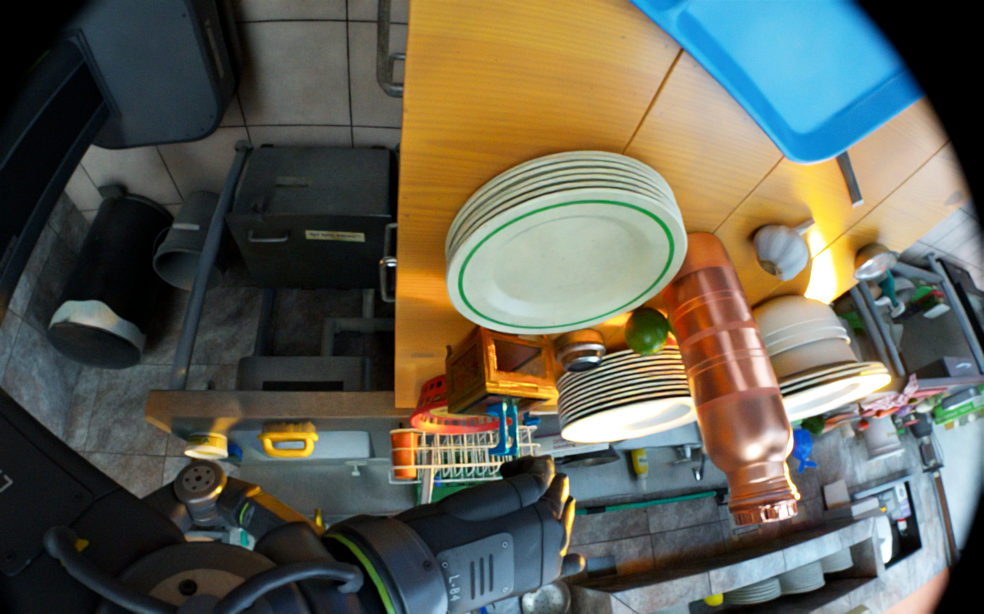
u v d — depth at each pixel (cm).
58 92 53.0
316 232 110.7
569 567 23.4
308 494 129.8
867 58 17.8
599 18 18.6
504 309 38.1
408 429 88.1
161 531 11.5
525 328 41.1
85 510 10.5
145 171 115.6
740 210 33.3
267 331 147.6
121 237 116.0
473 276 32.5
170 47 63.3
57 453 11.4
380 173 115.9
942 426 182.7
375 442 106.3
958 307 172.0
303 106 106.2
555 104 23.9
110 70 63.3
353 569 12.9
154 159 112.2
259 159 111.4
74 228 121.7
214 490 62.8
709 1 16.8
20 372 98.1
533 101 23.6
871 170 27.3
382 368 154.6
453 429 76.5
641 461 148.3
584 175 24.7
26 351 101.0
